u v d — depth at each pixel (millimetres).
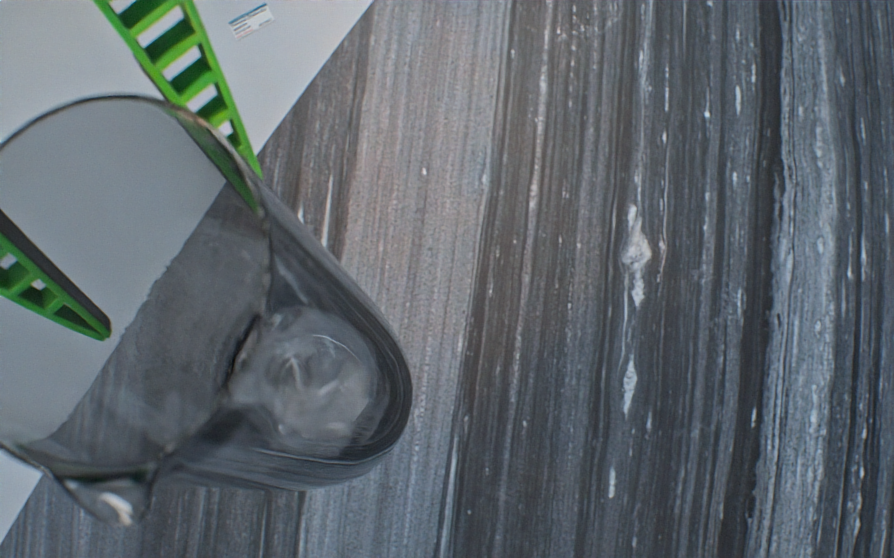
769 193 661
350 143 666
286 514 629
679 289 651
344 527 628
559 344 646
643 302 650
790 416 638
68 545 624
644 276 653
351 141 666
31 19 682
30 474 632
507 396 641
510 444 636
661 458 635
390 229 657
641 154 665
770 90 673
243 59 676
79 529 625
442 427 638
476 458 635
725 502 630
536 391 641
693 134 667
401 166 663
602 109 670
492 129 667
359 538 627
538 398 640
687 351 645
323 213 658
